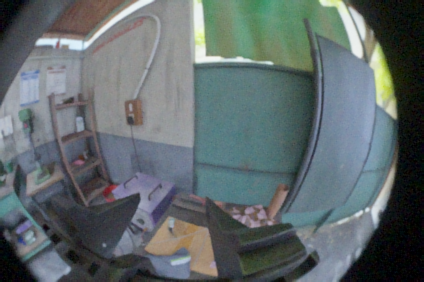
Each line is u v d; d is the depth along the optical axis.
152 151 0.964
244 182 0.792
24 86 0.400
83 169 1.101
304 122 0.530
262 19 0.468
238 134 0.726
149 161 1.012
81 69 1.169
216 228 0.060
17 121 0.385
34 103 0.607
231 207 0.542
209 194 0.937
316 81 0.334
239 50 0.611
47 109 0.811
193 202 0.557
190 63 0.662
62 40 0.786
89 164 1.227
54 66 0.747
